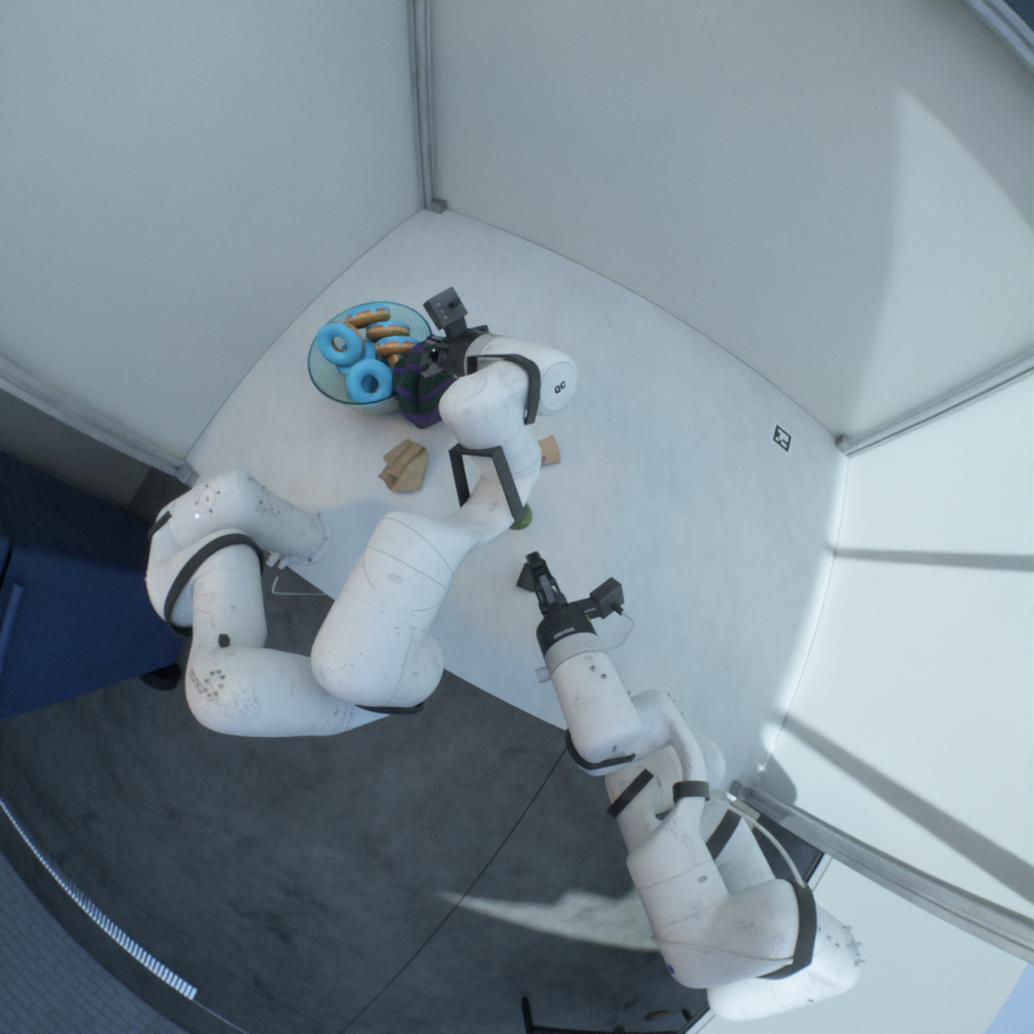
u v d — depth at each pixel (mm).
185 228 395
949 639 411
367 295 837
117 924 684
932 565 516
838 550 831
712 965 149
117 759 999
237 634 290
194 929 805
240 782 1115
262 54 257
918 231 357
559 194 762
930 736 357
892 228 393
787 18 185
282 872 1029
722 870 277
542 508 762
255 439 718
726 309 826
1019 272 237
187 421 645
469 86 547
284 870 1034
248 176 431
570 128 581
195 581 321
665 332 922
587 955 1070
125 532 947
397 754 1253
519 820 1240
